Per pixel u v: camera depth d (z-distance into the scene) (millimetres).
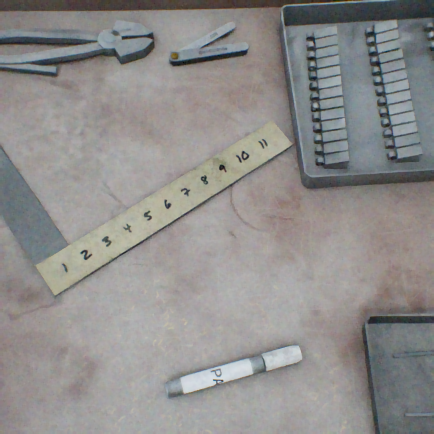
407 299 651
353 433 600
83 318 629
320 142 707
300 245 668
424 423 603
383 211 687
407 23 776
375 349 626
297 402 608
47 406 597
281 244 667
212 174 689
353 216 683
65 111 715
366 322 614
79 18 763
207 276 650
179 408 601
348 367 623
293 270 657
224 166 693
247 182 693
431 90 742
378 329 634
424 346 630
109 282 644
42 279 642
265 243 667
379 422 581
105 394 603
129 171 691
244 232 670
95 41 739
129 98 726
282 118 725
